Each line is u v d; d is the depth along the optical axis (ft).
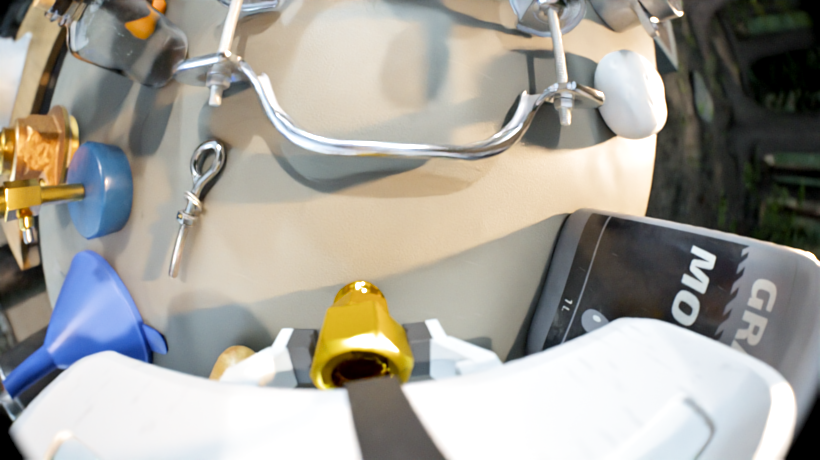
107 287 0.294
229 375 0.184
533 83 0.430
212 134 0.351
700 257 0.172
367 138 0.397
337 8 0.356
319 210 0.399
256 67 0.349
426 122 0.408
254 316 0.401
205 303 0.382
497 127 0.429
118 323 0.290
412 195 0.420
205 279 0.378
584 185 0.478
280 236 0.394
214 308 0.386
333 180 0.397
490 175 0.437
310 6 0.347
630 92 0.352
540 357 0.184
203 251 0.372
